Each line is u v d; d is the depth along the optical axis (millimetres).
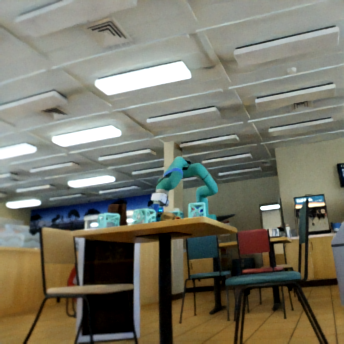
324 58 4287
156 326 3020
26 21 3035
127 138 6271
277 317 3022
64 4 2909
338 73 4671
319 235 6004
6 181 8290
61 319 3684
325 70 4526
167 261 1894
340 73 4676
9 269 4757
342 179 6789
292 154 7420
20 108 4608
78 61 3866
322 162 7197
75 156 6962
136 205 10920
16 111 4677
